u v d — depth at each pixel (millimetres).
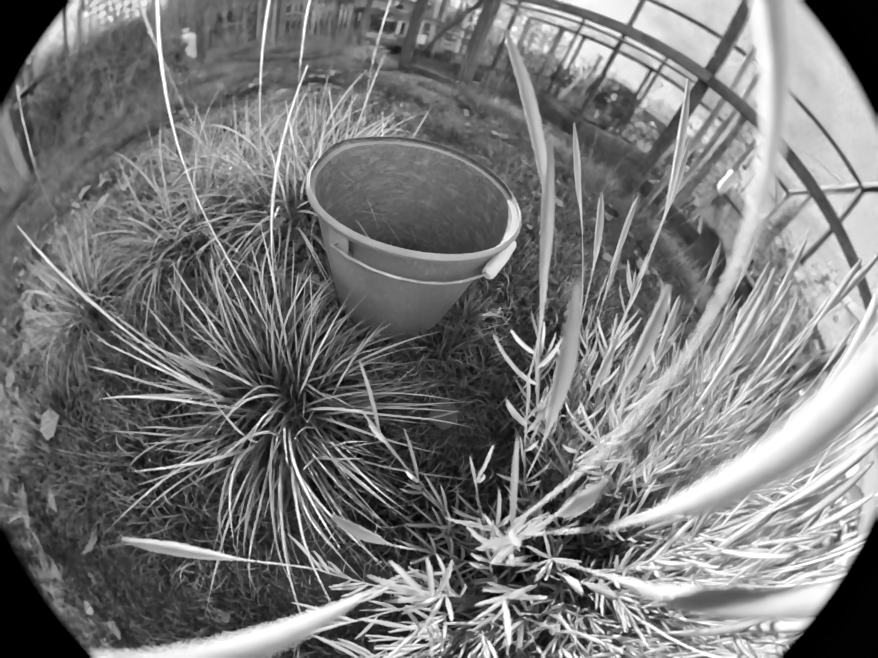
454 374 478
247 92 1057
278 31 1901
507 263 679
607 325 611
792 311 117
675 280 935
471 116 1394
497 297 604
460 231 498
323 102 1052
